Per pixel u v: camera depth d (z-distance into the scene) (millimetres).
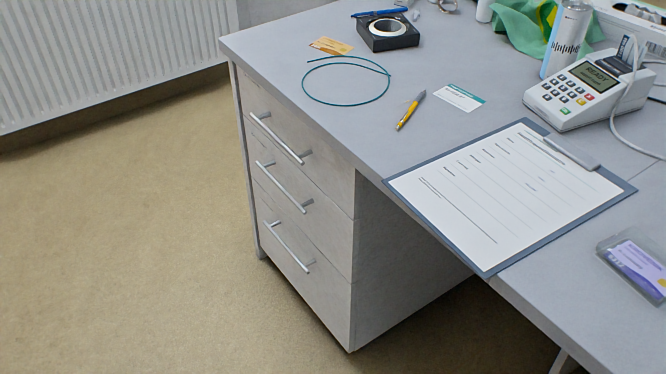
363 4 1334
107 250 1733
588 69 984
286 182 1276
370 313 1333
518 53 1156
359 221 1080
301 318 1546
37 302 1588
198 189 1941
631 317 675
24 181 1974
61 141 2146
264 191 1429
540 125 968
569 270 729
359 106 1013
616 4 1268
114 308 1572
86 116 2205
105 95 2101
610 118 959
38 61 1890
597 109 947
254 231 1625
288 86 1064
